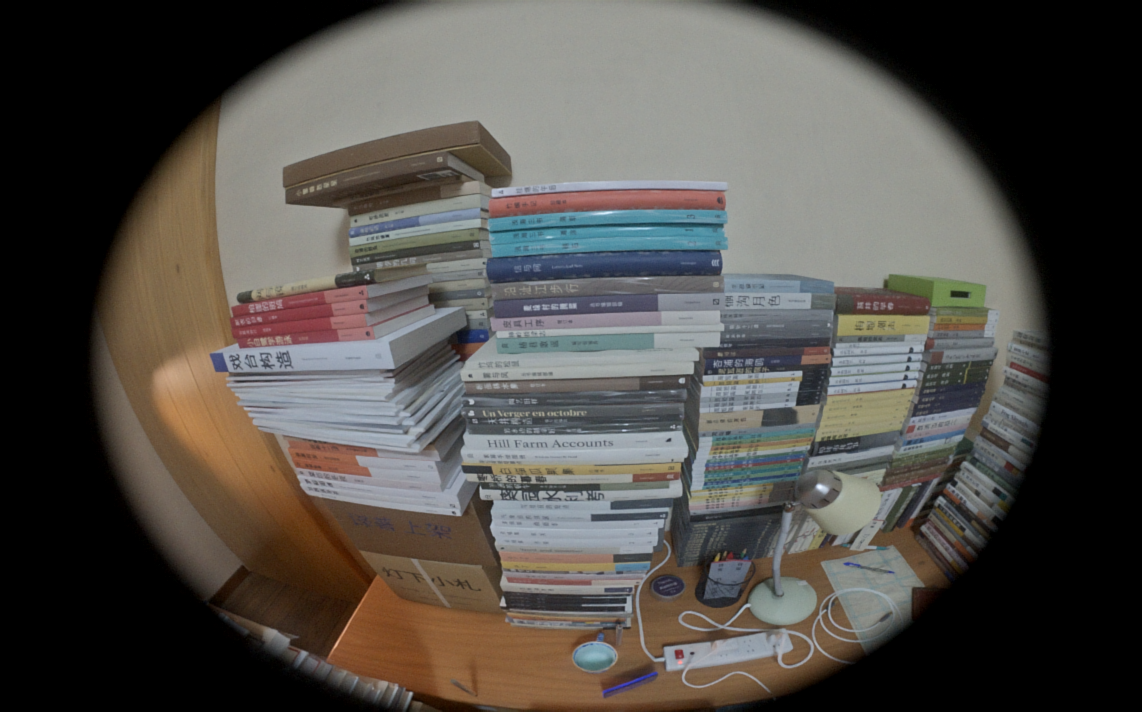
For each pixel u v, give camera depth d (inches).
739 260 25.12
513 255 13.64
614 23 18.12
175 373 30.87
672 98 20.75
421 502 17.74
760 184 22.79
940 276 23.48
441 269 20.81
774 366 21.54
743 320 20.69
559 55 19.74
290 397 15.16
